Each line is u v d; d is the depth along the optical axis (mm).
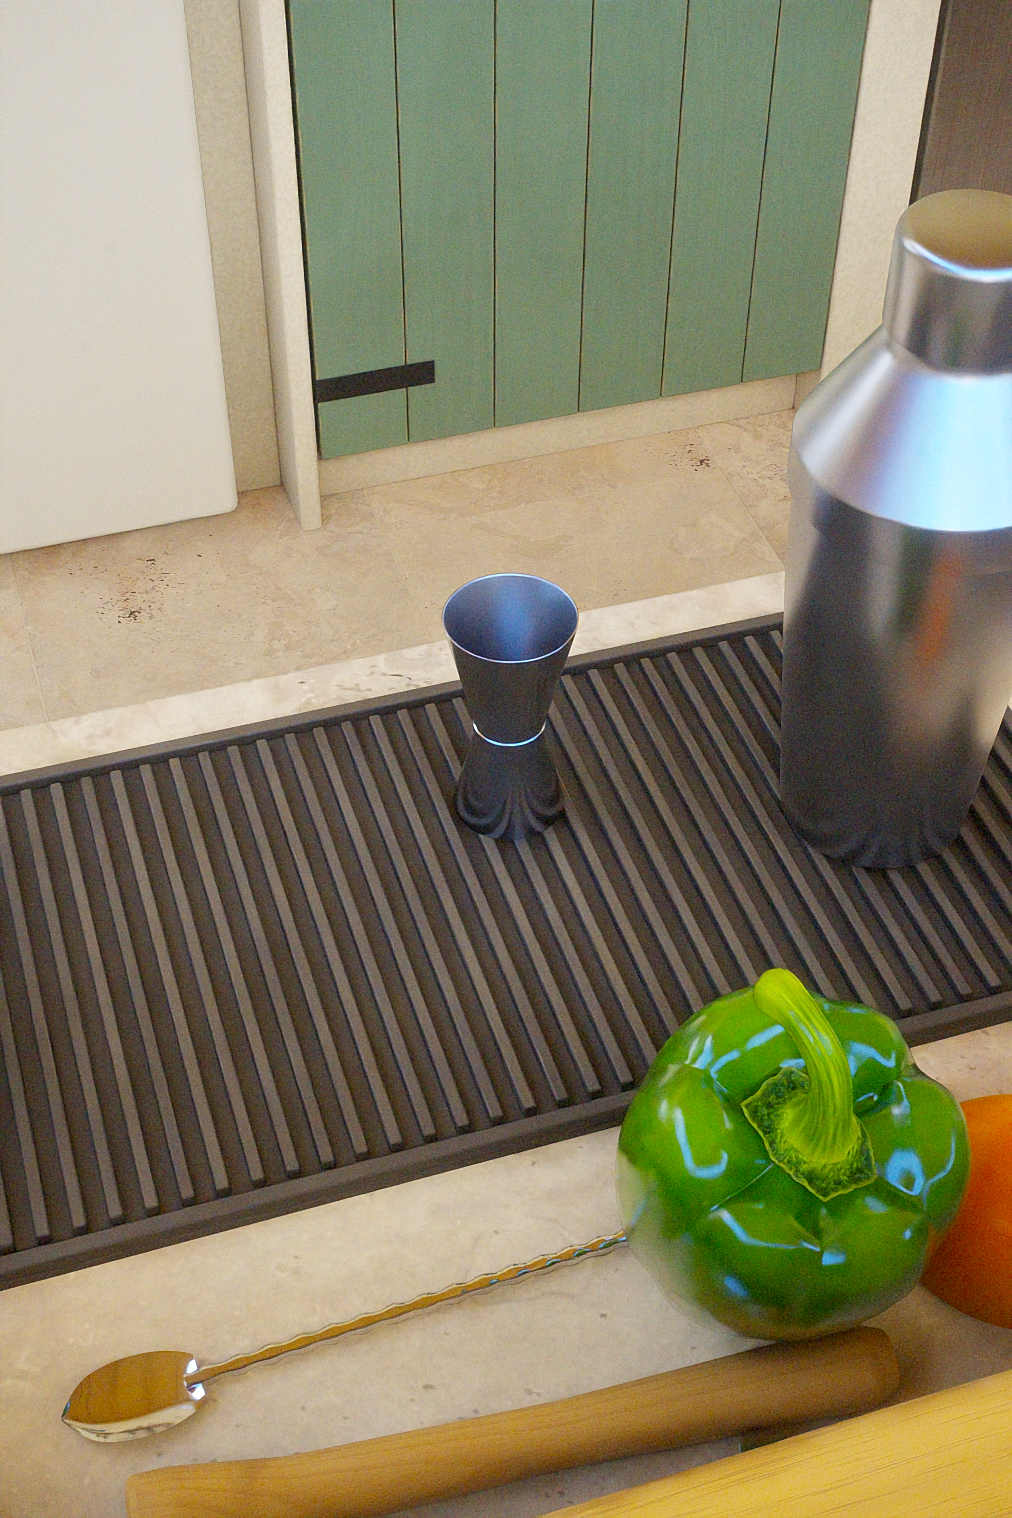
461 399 2215
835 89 2097
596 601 2194
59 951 655
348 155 1975
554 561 2242
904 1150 513
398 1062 626
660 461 2377
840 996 652
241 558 2240
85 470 2131
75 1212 586
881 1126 517
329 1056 626
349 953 663
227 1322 571
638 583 2216
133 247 1975
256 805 704
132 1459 542
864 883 680
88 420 2091
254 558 2241
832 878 682
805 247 2221
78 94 1854
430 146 1996
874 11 2050
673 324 2236
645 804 712
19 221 1920
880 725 630
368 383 2160
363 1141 604
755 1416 535
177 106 1892
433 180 2022
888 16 2058
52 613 2171
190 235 1985
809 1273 496
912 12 2064
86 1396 549
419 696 743
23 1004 646
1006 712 740
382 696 743
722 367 2299
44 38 1810
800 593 620
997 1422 358
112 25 1821
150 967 658
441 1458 520
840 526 584
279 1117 610
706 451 2393
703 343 2267
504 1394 556
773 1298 498
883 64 2095
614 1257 587
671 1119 506
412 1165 599
